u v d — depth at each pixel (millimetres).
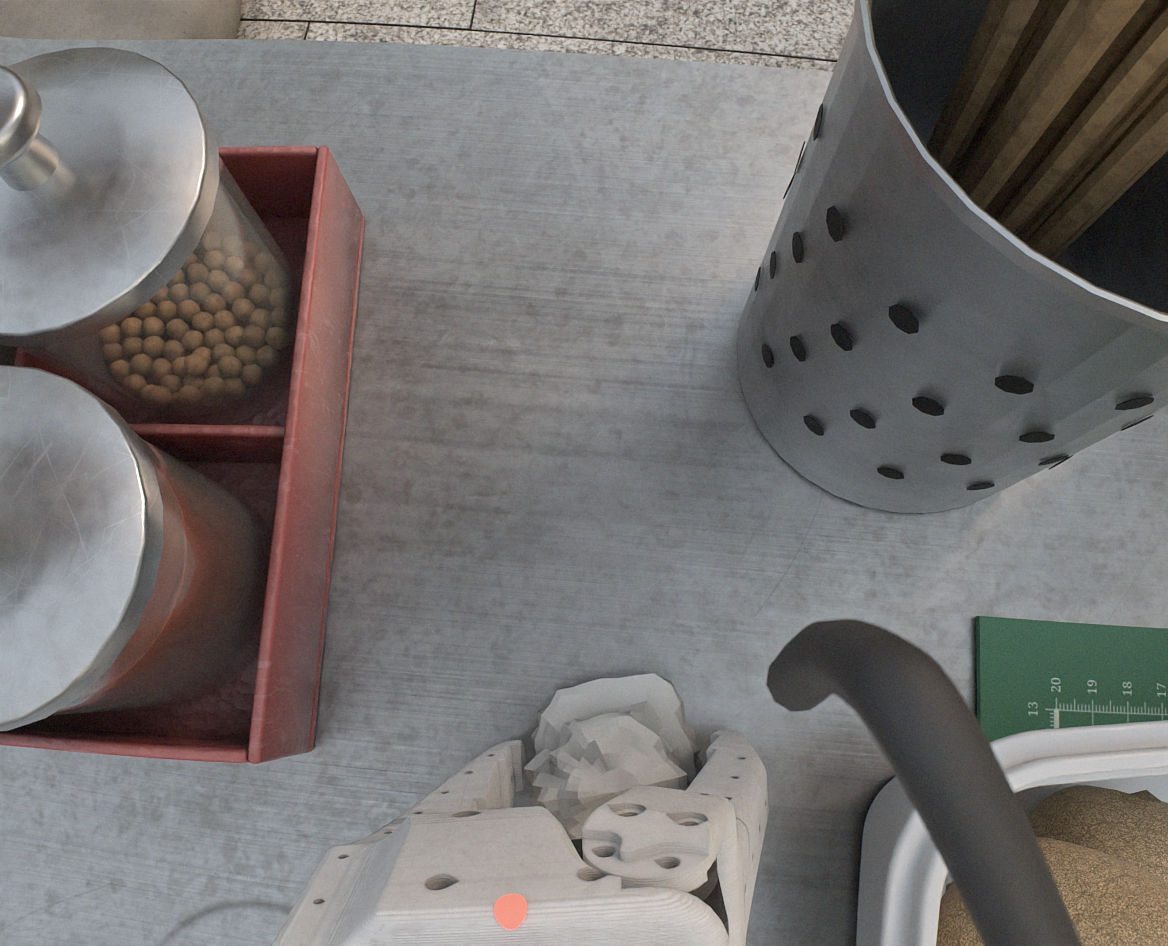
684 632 220
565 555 225
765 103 260
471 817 133
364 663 219
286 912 203
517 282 246
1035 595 221
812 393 187
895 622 220
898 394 160
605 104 261
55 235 154
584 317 243
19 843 207
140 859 207
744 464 231
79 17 776
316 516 212
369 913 110
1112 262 205
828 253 151
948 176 108
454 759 213
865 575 223
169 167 160
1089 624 216
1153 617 220
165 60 268
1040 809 190
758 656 218
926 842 145
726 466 231
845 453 198
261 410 232
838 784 210
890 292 138
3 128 138
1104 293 104
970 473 182
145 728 211
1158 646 215
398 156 257
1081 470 230
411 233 250
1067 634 216
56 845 207
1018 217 153
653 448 233
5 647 136
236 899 204
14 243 153
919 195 118
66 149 157
